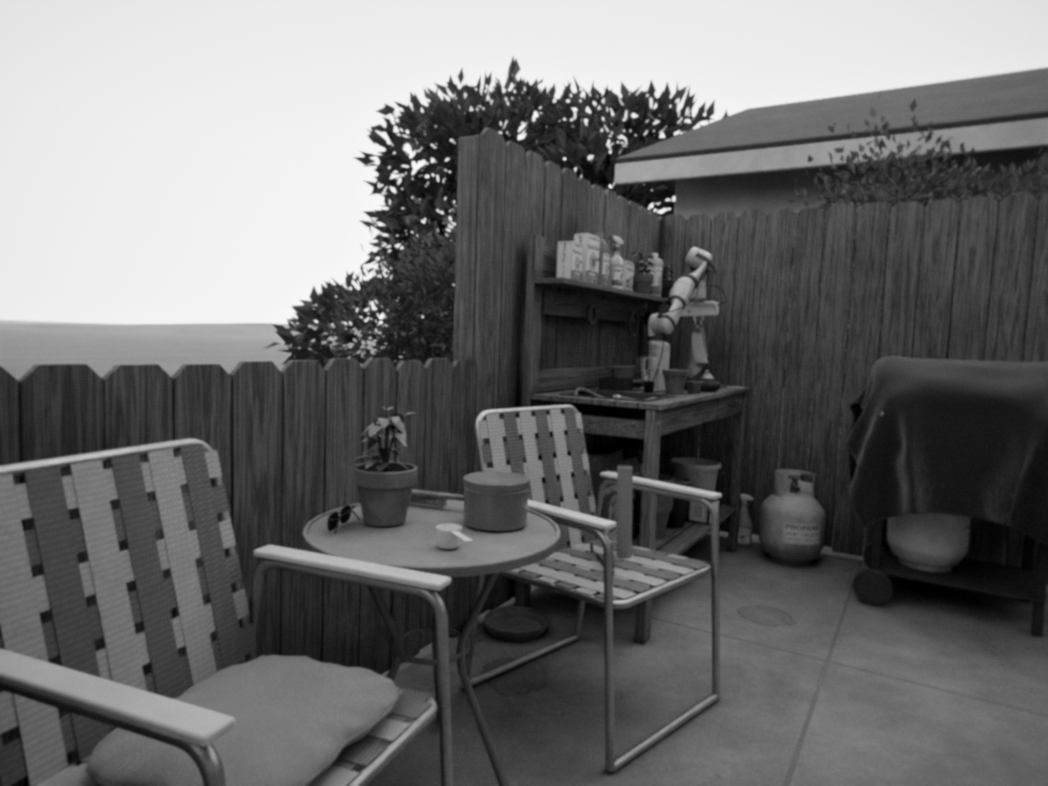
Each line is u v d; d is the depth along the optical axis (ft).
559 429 7.657
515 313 8.836
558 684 7.179
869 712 6.878
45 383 4.201
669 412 8.439
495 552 4.880
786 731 6.477
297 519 5.971
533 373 8.813
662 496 9.698
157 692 3.999
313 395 6.022
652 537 8.177
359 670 4.085
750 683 7.359
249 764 3.159
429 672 7.336
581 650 7.978
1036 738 6.556
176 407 4.939
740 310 12.534
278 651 5.896
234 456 5.374
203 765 2.599
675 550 9.273
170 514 4.295
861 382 11.620
